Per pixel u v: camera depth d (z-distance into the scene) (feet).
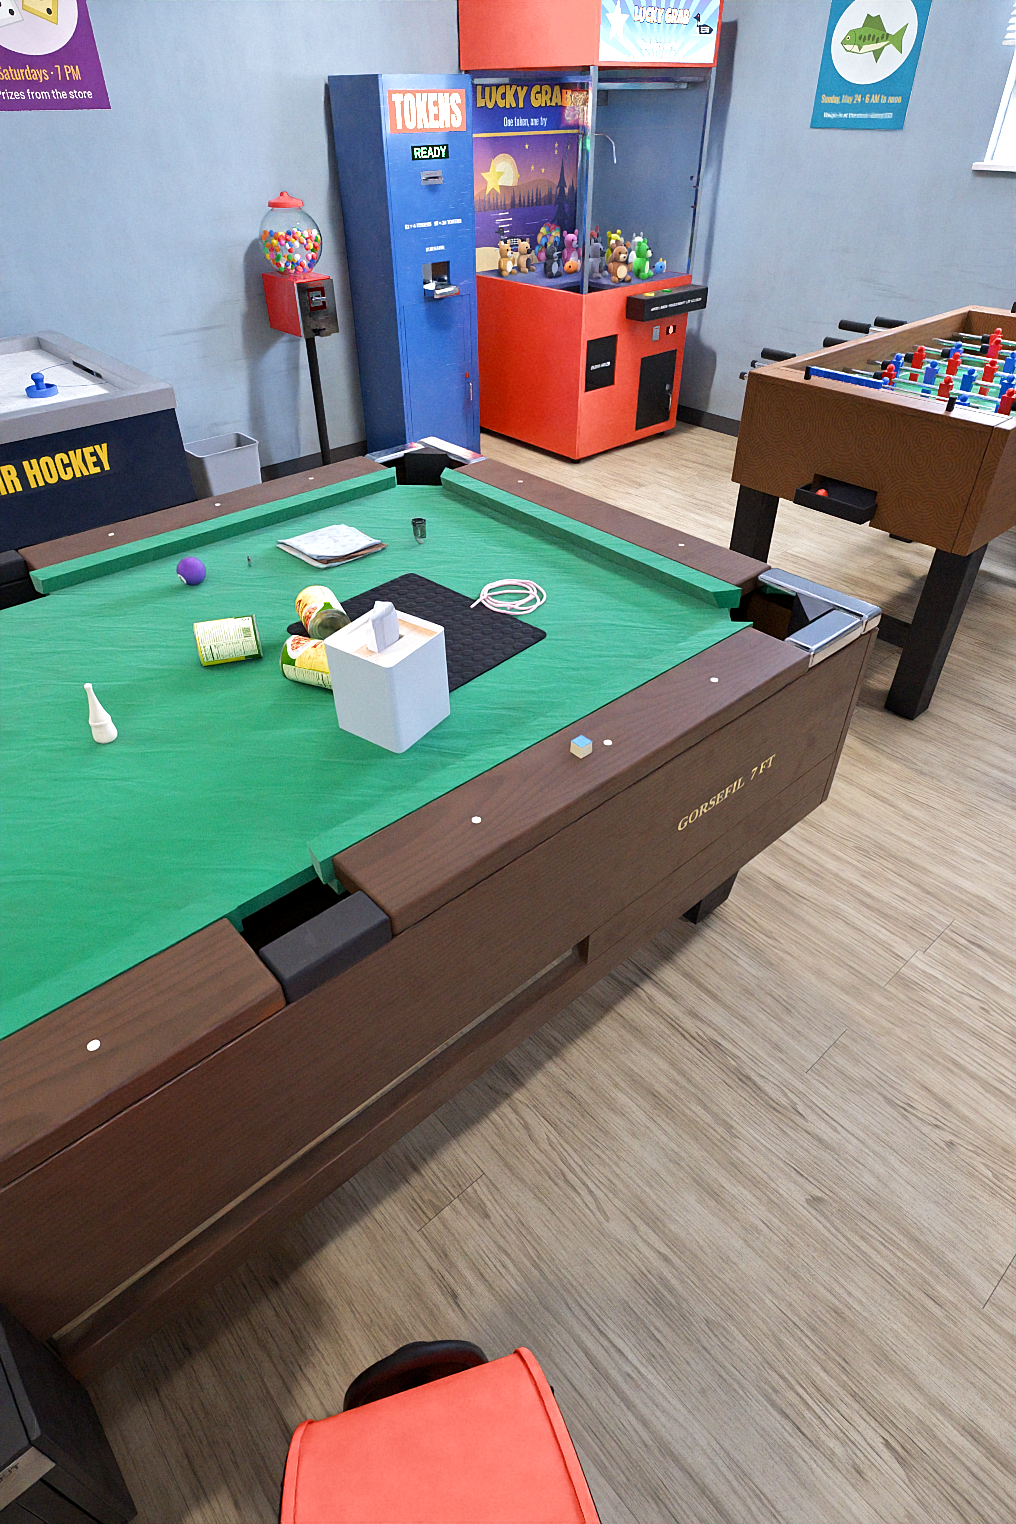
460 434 14.476
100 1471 2.785
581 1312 4.451
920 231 12.052
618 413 14.550
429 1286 4.554
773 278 13.918
